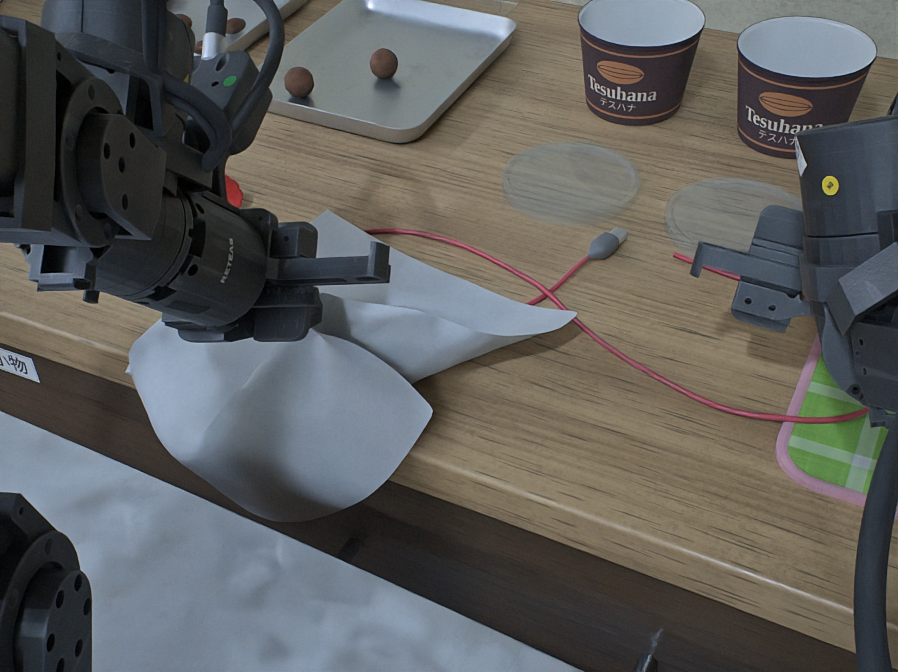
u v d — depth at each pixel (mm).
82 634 398
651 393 645
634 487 592
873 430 614
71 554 406
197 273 506
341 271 537
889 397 411
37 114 367
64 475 578
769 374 655
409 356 627
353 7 1013
